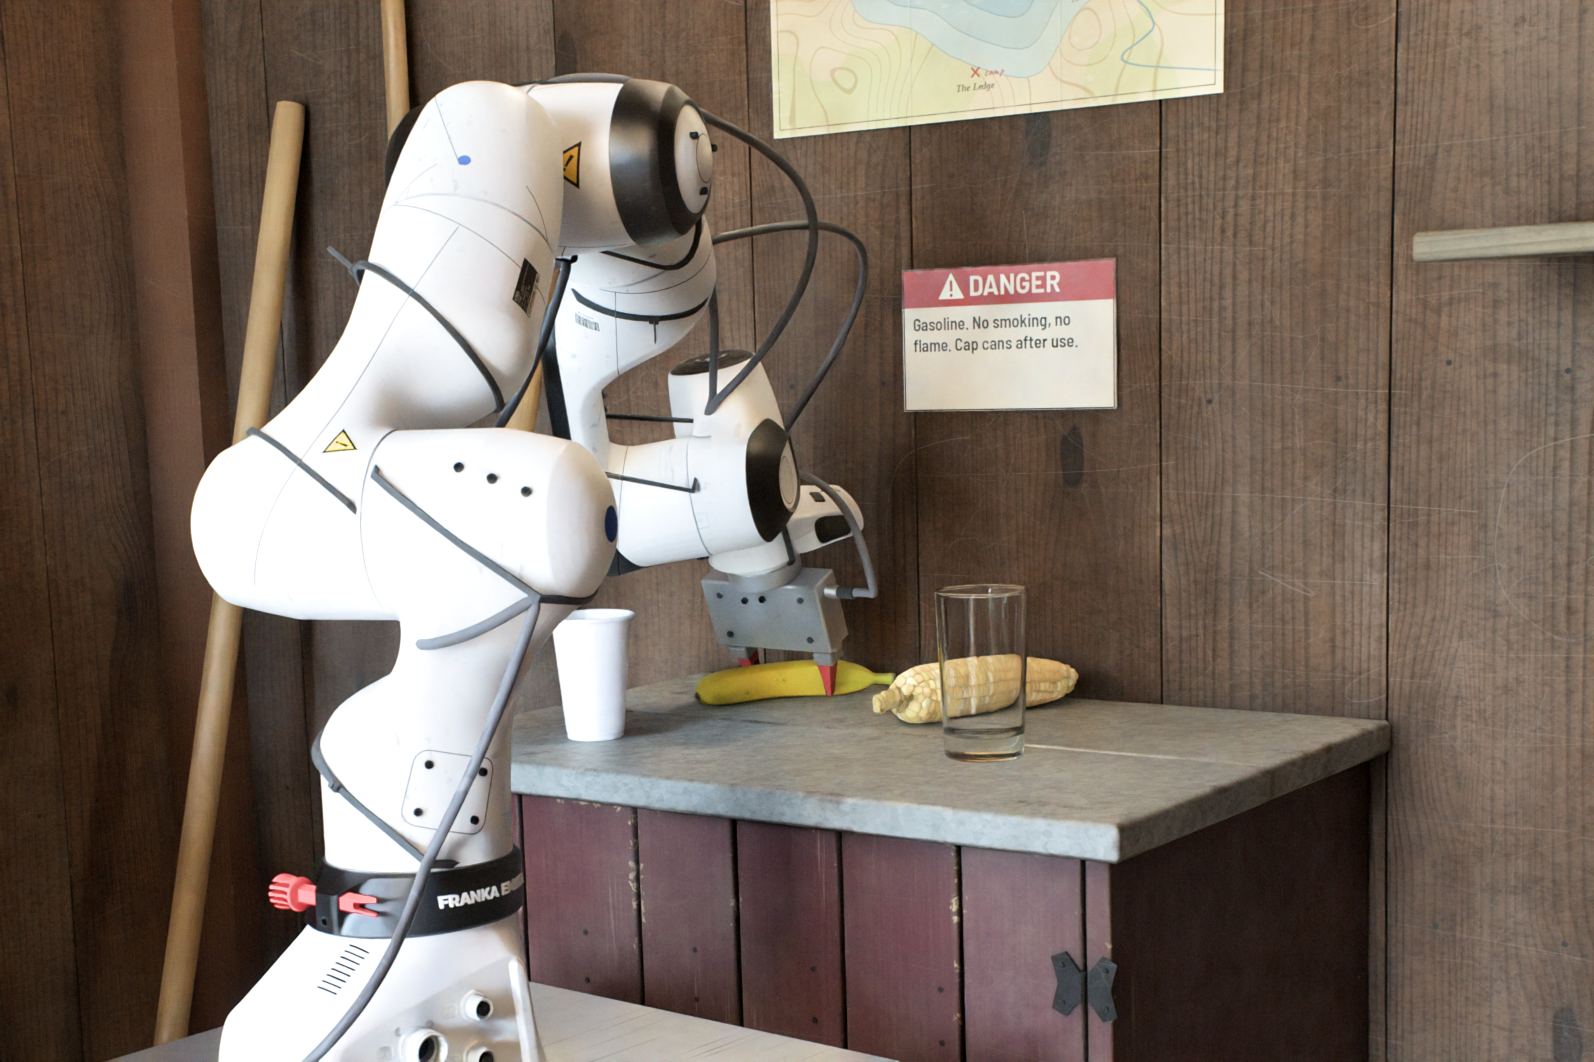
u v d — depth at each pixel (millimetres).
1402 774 1895
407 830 1389
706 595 2099
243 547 1397
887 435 2141
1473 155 1798
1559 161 1762
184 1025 2461
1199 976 1699
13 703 2575
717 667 2294
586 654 1921
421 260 1431
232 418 2660
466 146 1465
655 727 1996
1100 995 1602
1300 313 1894
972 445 2089
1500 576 1828
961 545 2110
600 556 1367
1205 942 1703
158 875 2744
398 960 1380
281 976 1399
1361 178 1851
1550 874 1836
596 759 1860
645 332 1754
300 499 1381
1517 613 1824
